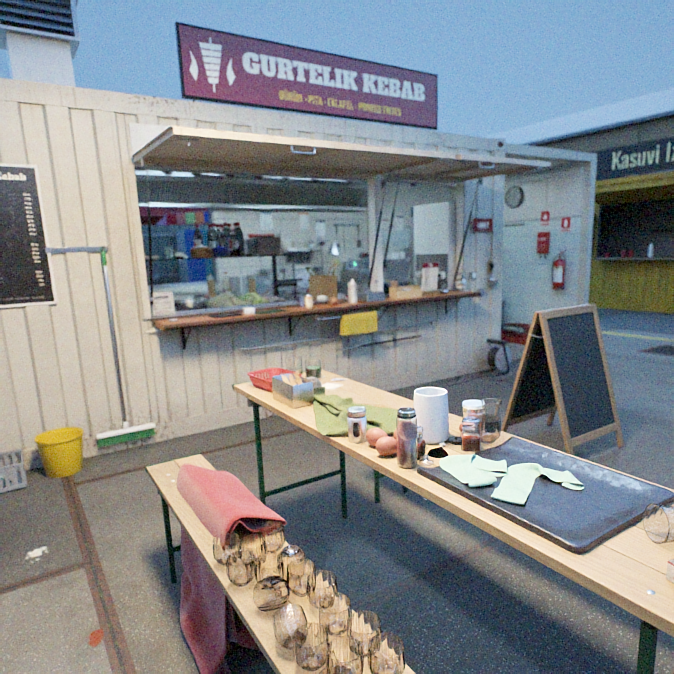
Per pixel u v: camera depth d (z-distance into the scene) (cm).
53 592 221.9
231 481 204.1
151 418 393.7
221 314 399.9
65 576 232.8
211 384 414.5
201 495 187.2
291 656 121.2
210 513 177.2
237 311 417.2
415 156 370.0
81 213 346.6
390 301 464.9
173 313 402.6
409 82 472.5
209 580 181.5
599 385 352.1
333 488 309.5
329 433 177.3
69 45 349.5
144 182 559.7
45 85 324.8
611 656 177.5
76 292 352.0
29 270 335.0
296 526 268.3
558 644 183.6
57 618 205.8
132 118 356.3
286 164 387.9
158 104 362.0
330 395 219.2
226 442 390.8
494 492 133.4
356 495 299.7
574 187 665.0
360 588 217.6
